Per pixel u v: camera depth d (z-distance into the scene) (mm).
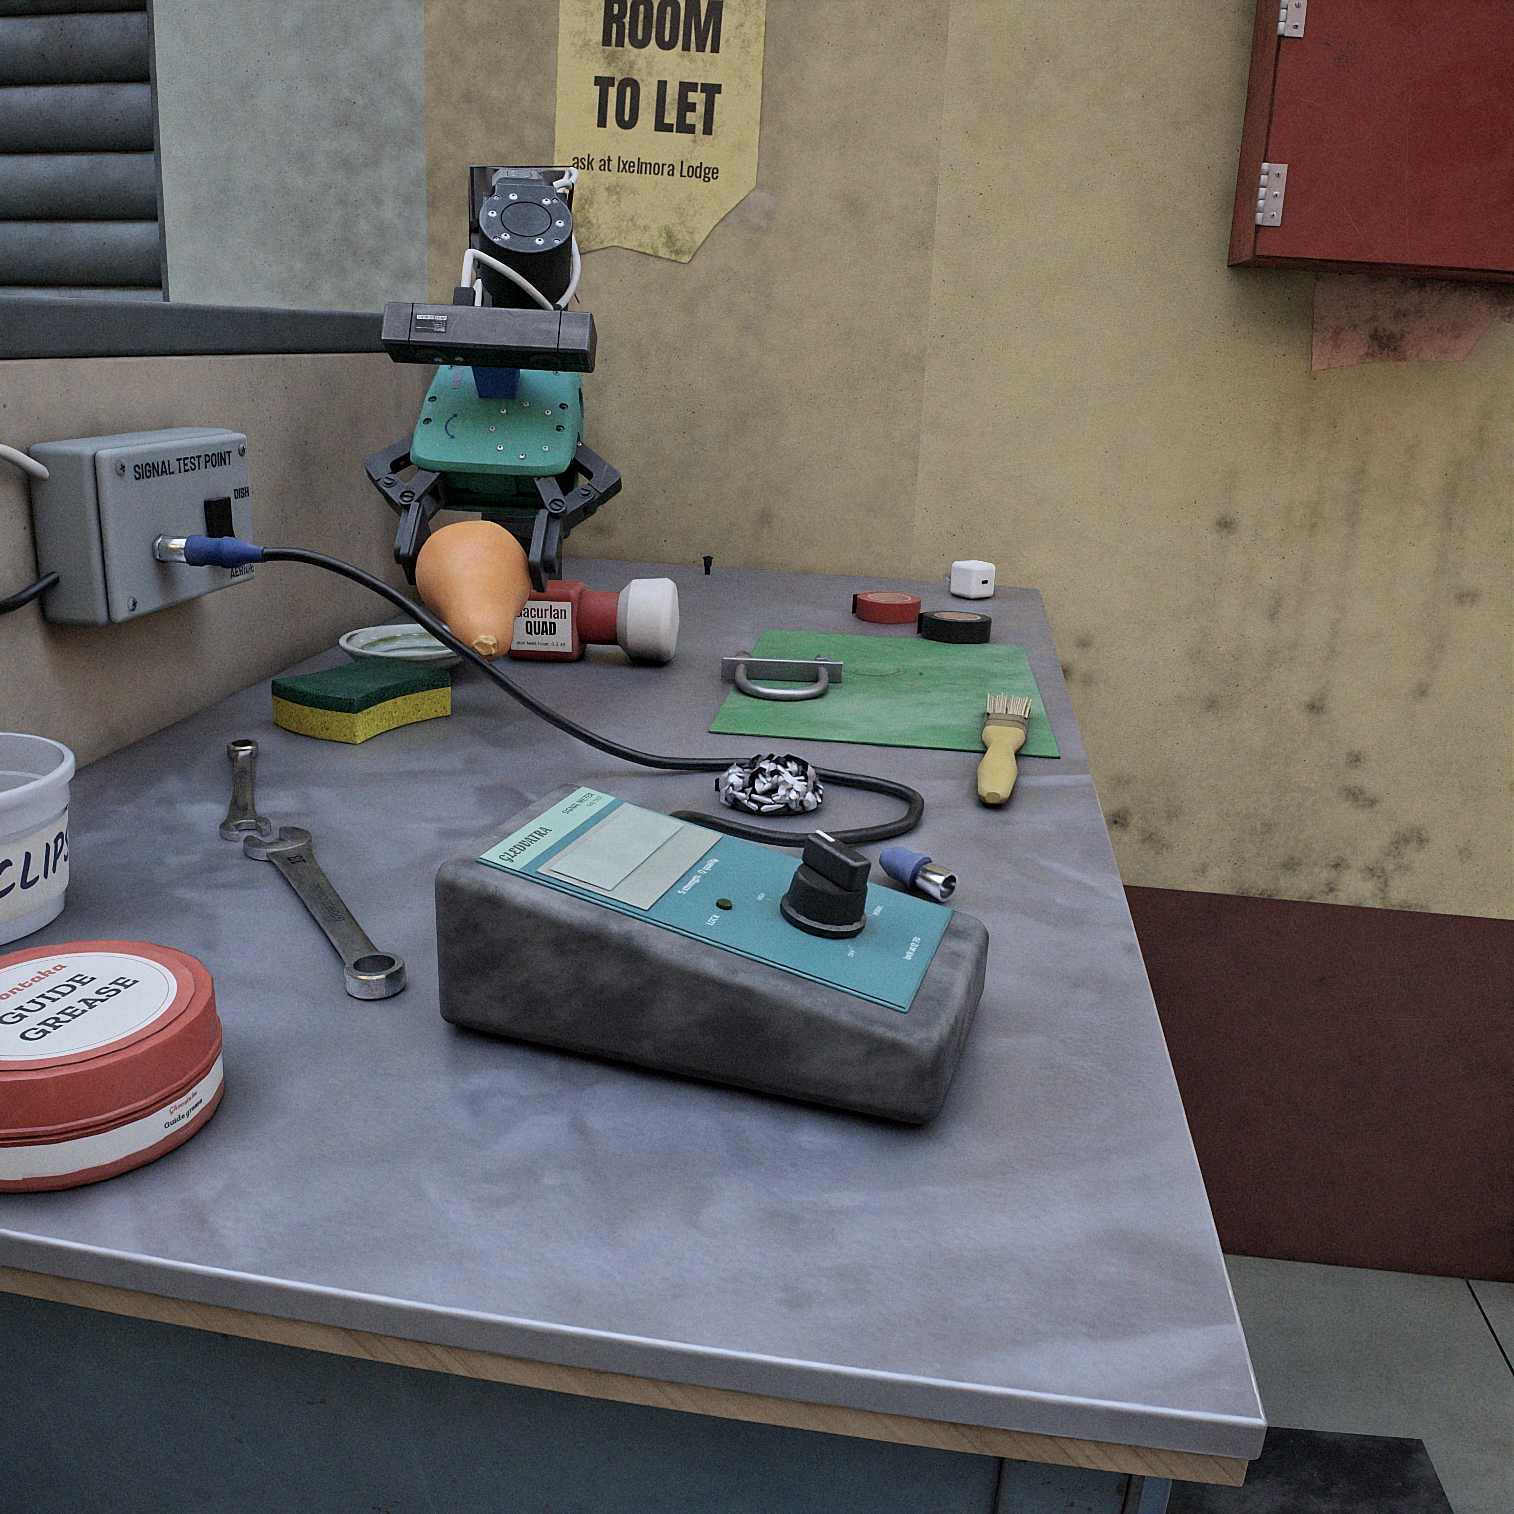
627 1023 417
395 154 1321
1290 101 1079
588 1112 403
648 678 916
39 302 629
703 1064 412
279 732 762
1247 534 1303
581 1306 321
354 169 1332
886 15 1215
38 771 537
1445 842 1361
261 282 1381
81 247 1485
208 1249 333
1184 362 1265
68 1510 385
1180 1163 388
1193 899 1421
